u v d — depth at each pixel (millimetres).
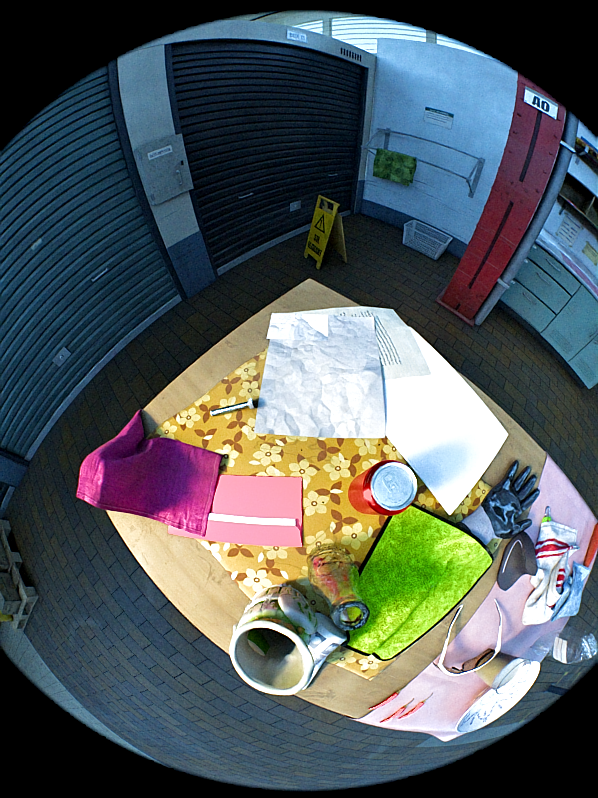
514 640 174
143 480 320
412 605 250
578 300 958
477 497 336
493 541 296
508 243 932
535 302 1352
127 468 290
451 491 333
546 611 168
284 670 130
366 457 376
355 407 400
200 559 301
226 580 288
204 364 456
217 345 476
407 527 320
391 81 654
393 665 208
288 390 427
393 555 302
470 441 373
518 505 297
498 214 838
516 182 573
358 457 376
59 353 1041
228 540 315
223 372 447
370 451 380
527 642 156
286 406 414
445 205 1722
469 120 678
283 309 520
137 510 301
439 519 313
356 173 1913
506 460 363
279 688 104
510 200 702
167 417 406
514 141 343
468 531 271
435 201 1762
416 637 229
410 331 482
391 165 1412
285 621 175
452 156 1182
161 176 779
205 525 321
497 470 356
